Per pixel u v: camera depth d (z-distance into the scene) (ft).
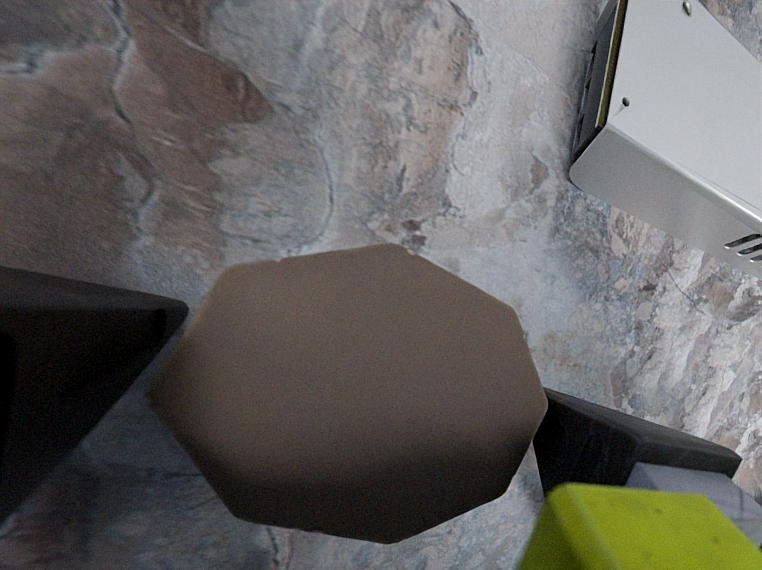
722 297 0.597
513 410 0.278
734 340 0.617
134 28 0.305
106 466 0.310
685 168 0.403
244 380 0.214
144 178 0.308
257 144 0.333
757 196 0.457
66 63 0.293
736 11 0.566
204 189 0.321
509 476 0.286
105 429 0.308
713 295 0.588
